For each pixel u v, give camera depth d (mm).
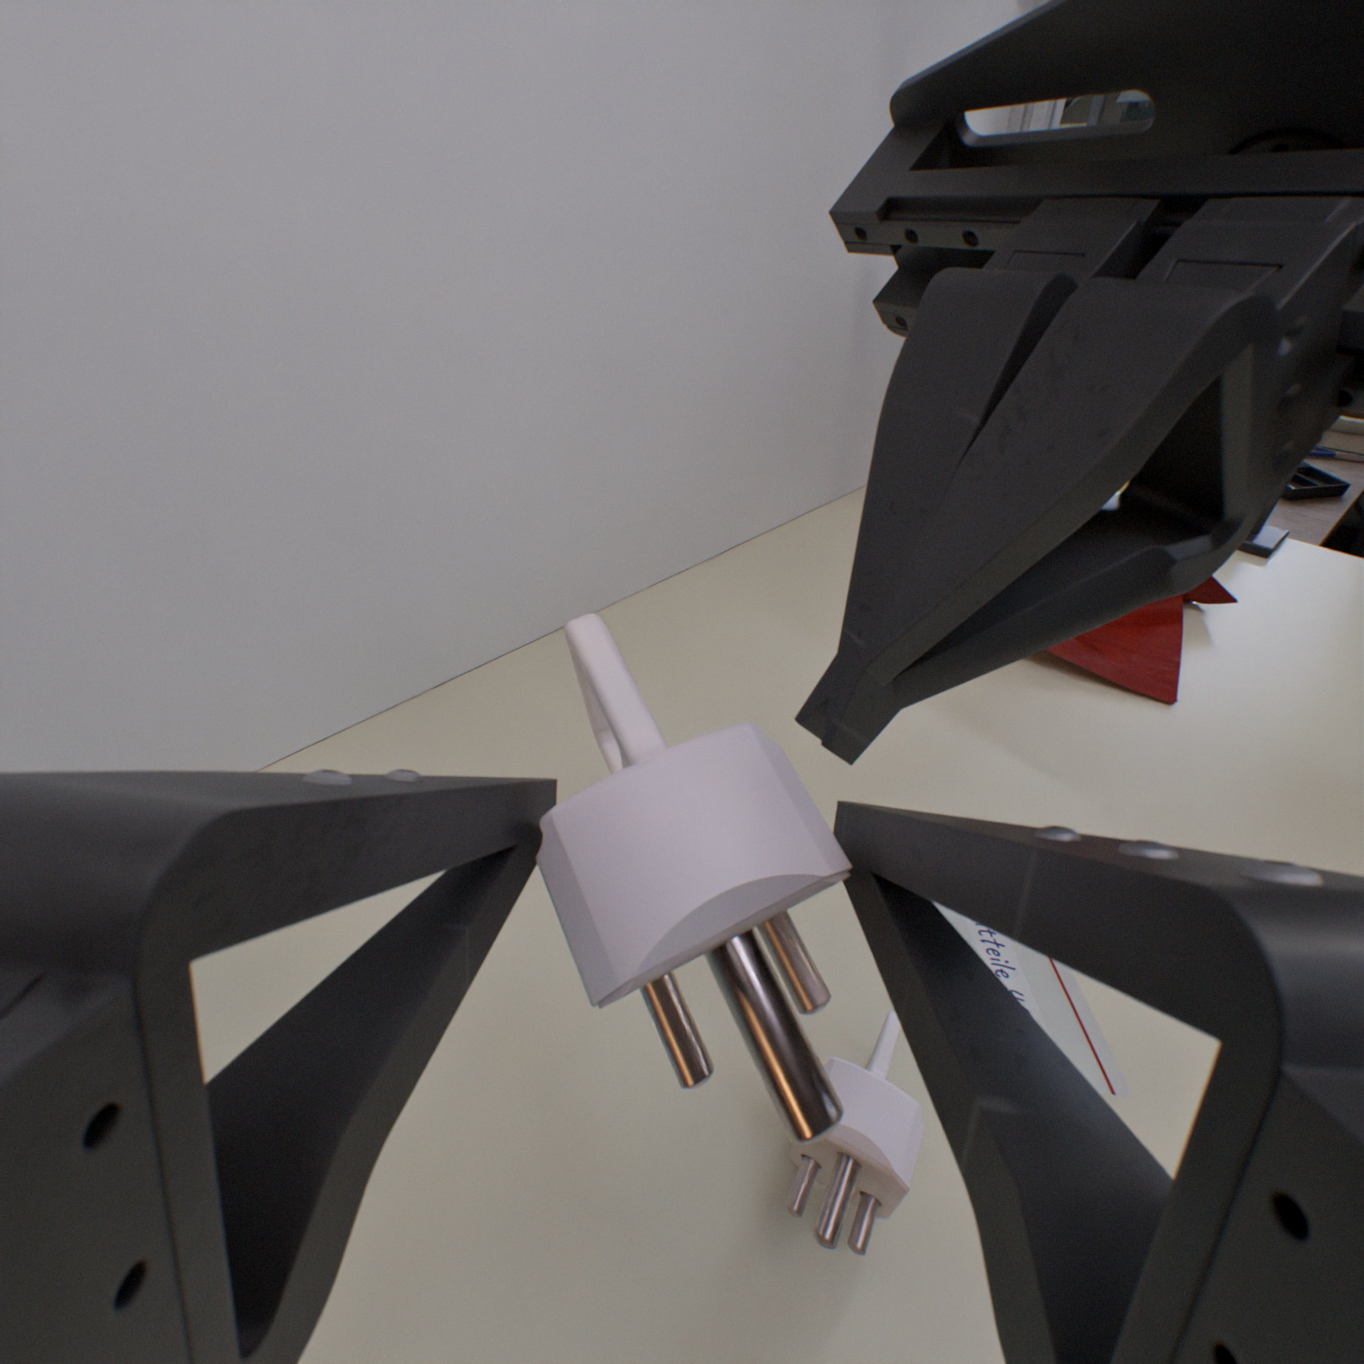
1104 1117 66
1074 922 53
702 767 94
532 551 547
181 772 57
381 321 395
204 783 52
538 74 388
